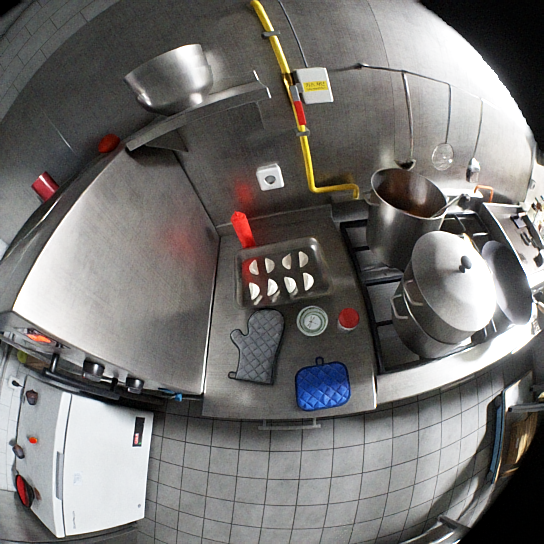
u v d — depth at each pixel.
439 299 0.297
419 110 0.327
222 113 0.530
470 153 0.321
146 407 1.554
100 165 0.413
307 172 0.629
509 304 0.258
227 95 0.336
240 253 0.832
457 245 0.309
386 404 0.956
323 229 0.789
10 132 0.450
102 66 0.353
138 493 1.022
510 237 0.309
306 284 0.672
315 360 0.551
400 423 0.842
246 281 0.793
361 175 0.631
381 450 0.807
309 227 0.820
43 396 0.872
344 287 0.635
